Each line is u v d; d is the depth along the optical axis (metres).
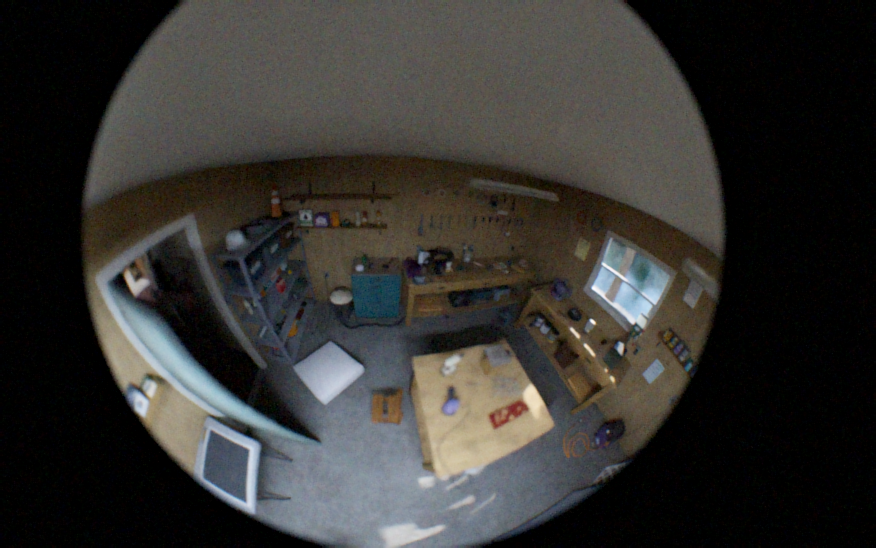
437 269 2.578
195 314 1.773
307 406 1.276
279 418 1.005
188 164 0.410
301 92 0.154
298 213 2.332
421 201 2.572
